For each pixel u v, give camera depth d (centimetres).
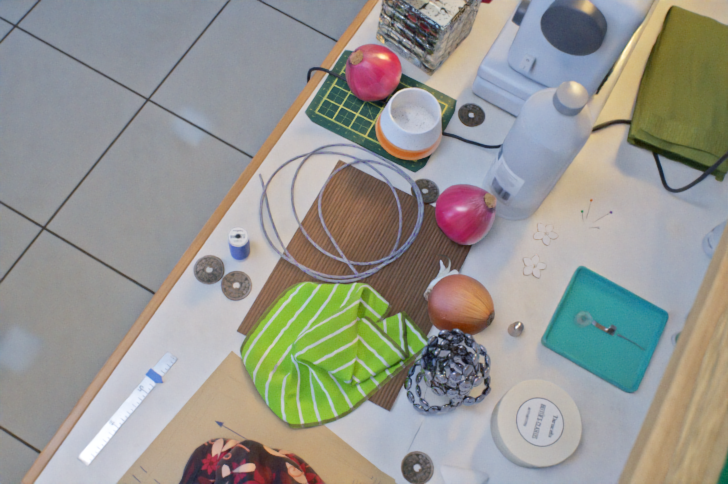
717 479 29.2
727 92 111.9
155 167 187.0
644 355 100.0
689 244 106.8
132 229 180.9
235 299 98.1
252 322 97.1
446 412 95.6
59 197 182.1
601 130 112.1
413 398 92.6
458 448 94.2
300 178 105.2
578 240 105.5
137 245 179.6
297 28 204.9
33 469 89.1
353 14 208.0
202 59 198.9
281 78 198.9
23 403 164.9
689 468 31.1
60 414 164.7
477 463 93.7
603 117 112.9
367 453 93.0
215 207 184.7
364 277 100.2
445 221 98.4
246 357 95.2
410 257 102.1
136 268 177.6
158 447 91.1
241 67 199.1
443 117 110.2
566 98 83.7
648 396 98.6
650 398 98.5
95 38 198.4
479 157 108.7
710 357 34.4
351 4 209.1
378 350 95.8
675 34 114.8
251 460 84.2
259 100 196.1
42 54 195.4
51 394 166.0
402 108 108.7
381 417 94.7
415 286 100.7
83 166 185.5
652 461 33.3
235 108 194.6
